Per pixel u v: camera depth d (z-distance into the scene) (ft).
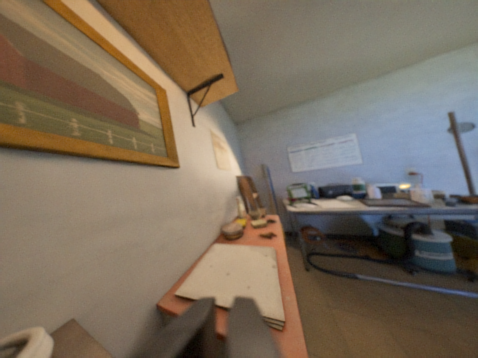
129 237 0.830
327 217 4.160
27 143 0.510
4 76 0.503
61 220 0.585
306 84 3.477
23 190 0.512
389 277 2.474
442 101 3.058
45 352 0.365
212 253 1.425
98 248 0.682
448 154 3.065
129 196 0.881
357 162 3.756
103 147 0.757
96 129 0.752
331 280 2.559
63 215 0.594
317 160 4.170
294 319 0.691
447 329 1.621
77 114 0.685
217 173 2.458
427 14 2.152
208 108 2.728
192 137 1.848
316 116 4.131
